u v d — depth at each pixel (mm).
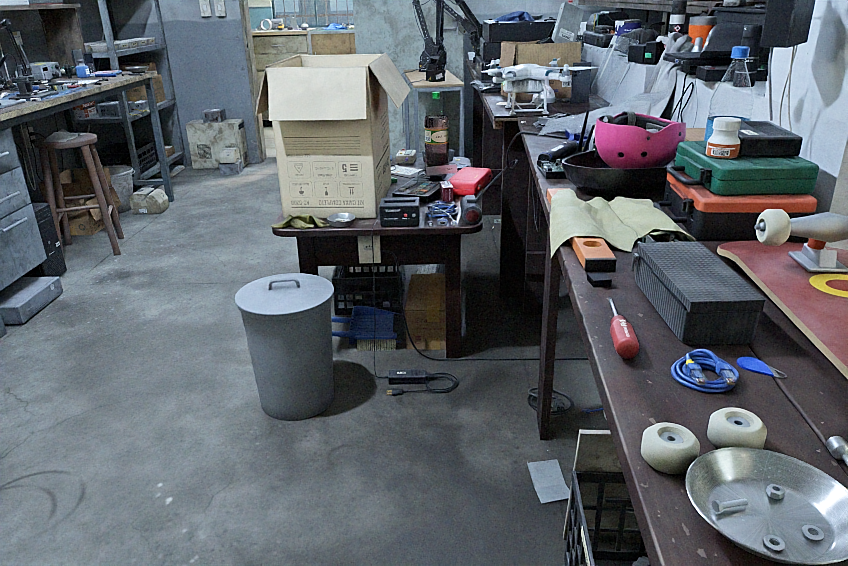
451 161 2990
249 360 2471
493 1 4900
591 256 1113
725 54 1868
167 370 2418
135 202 4160
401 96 2249
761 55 1931
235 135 5143
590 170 1458
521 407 2149
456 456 1929
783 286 925
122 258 3486
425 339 2498
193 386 2314
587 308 981
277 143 2163
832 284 916
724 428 659
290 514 1729
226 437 2040
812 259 976
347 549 1615
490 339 2575
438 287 2629
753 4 2415
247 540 1650
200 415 2151
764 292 1018
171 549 1629
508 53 2823
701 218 1214
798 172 1195
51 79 3809
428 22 4767
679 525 581
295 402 2077
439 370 2372
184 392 2280
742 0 2319
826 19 1328
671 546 559
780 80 1508
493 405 2163
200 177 5038
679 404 750
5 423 2137
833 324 816
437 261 2288
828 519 563
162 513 1744
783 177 1199
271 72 2065
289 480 1851
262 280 2130
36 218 3066
